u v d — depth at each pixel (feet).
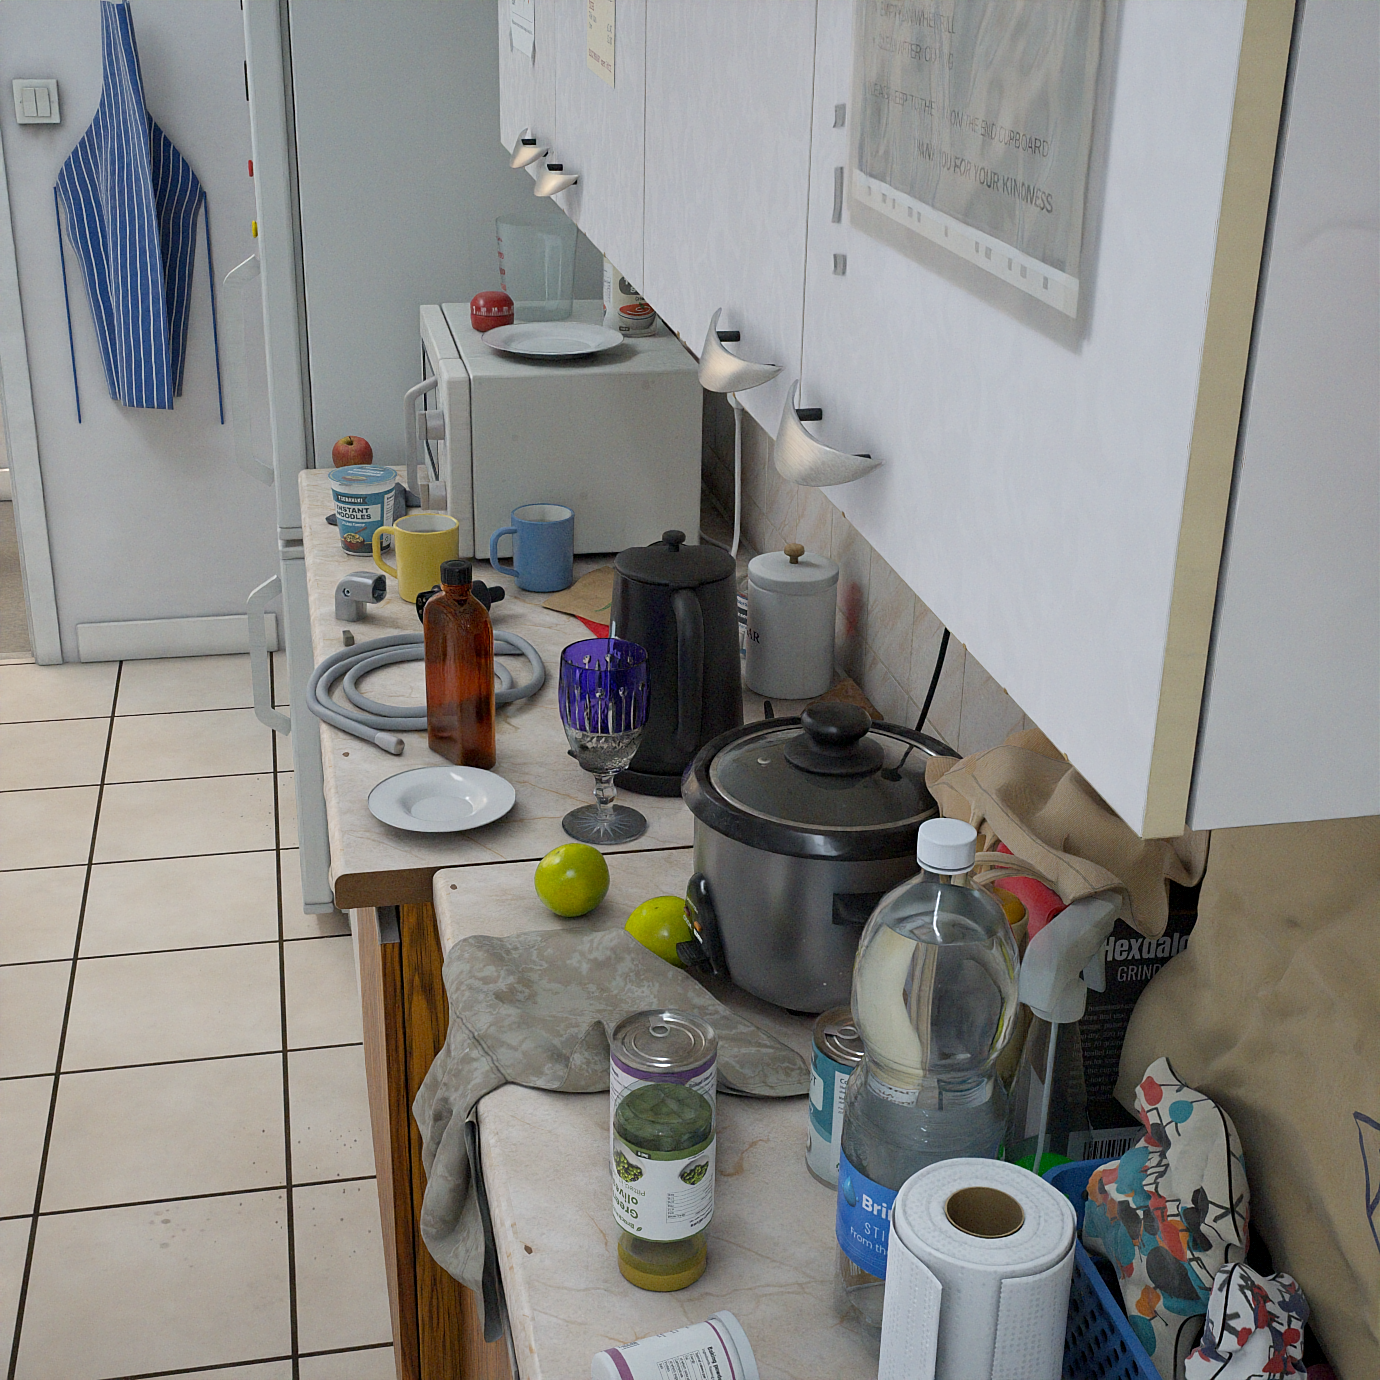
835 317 3.500
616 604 6.260
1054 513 2.560
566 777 6.429
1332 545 2.250
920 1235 3.434
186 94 13.181
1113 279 2.334
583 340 8.533
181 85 13.152
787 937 4.850
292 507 9.869
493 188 9.456
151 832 12.031
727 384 3.975
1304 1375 3.175
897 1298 3.497
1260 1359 3.157
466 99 9.268
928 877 4.846
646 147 5.123
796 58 3.644
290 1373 7.740
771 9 3.797
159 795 12.510
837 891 4.771
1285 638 2.286
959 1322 3.406
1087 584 2.469
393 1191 6.296
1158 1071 3.628
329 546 8.565
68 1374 7.713
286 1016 10.138
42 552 14.149
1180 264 2.160
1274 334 2.130
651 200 5.102
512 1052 4.893
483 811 6.069
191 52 13.084
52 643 14.430
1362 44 2.021
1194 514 2.202
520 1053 4.890
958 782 4.583
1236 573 2.238
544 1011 5.079
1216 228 2.075
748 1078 4.804
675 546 6.297
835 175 3.443
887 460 3.253
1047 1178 3.834
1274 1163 3.451
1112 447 2.368
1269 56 2.010
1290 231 2.086
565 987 5.198
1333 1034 3.321
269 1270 8.305
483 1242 4.673
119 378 13.435
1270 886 3.614
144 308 13.186
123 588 14.426
